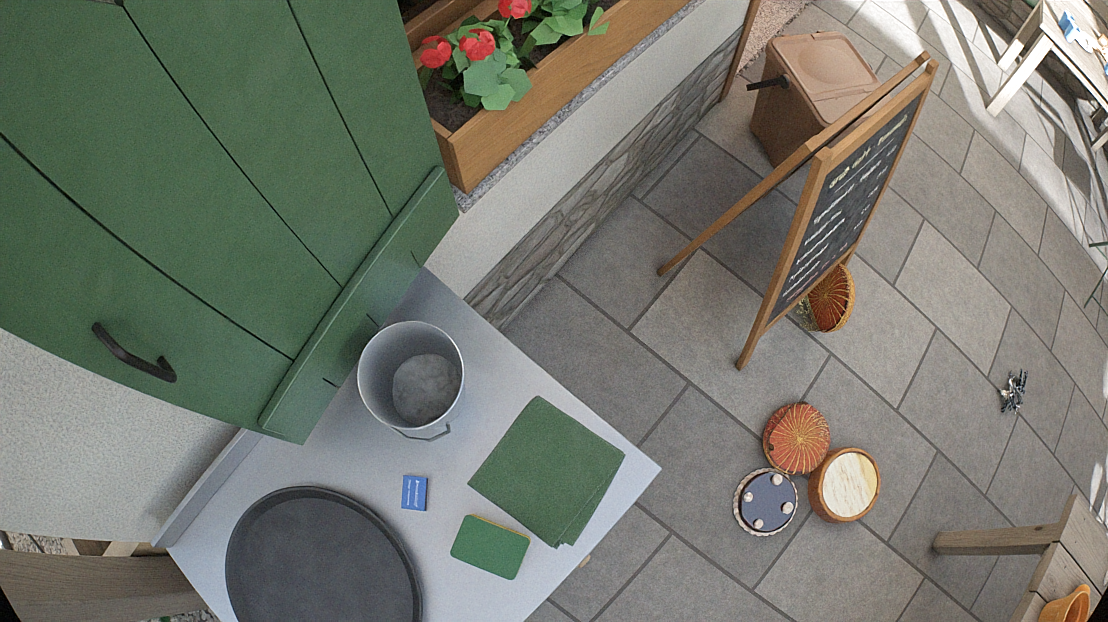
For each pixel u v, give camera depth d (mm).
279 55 398
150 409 649
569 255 1898
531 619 1516
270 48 384
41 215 246
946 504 1585
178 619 1439
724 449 1699
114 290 342
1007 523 1527
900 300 1868
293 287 590
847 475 1587
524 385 875
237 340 532
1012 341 1797
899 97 1021
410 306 921
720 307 1866
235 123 394
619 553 1590
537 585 765
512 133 921
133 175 317
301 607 736
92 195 286
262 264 519
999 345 1793
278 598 739
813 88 1655
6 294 233
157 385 433
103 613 742
